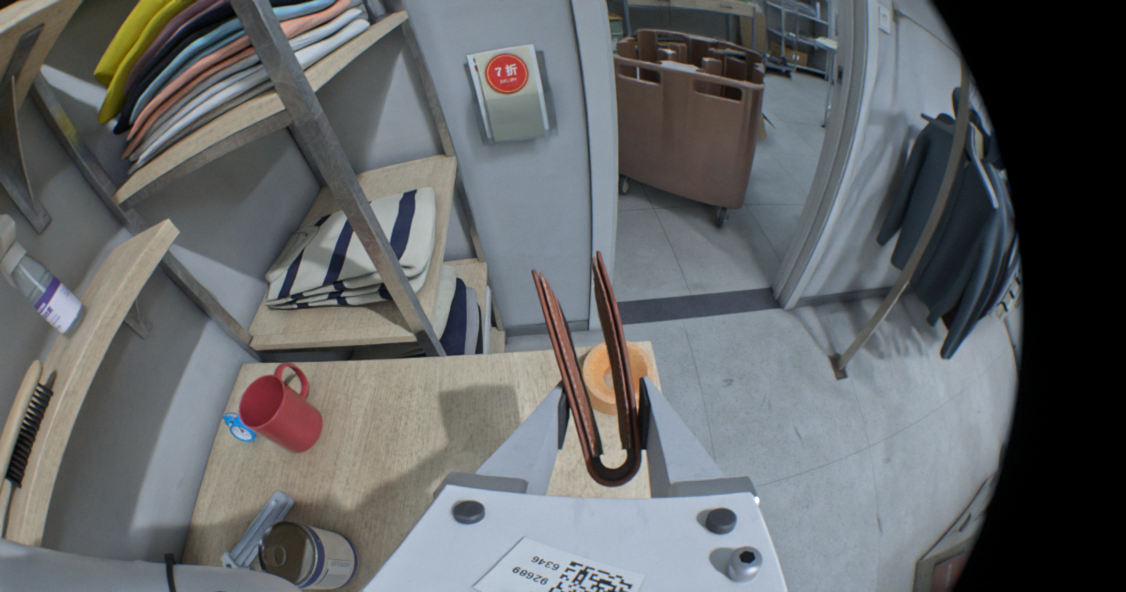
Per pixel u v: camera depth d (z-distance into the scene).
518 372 0.476
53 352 0.277
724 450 0.928
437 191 0.761
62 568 0.076
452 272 0.859
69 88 0.272
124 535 0.335
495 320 1.427
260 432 0.430
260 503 0.454
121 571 0.099
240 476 0.491
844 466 0.647
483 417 0.452
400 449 0.456
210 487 0.491
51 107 0.239
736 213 1.489
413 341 0.556
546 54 0.646
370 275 0.567
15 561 0.056
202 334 0.563
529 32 0.612
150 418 0.437
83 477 0.302
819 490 0.664
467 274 1.108
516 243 1.105
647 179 1.554
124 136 0.394
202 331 0.564
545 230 1.049
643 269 1.480
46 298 0.233
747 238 1.378
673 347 1.222
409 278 0.571
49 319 0.243
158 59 0.275
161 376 0.470
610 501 0.060
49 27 0.113
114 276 0.312
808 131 1.703
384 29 0.454
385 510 0.409
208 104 0.307
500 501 0.067
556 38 0.612
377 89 0.763
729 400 1.018
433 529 0.061
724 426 0.975
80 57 0.271
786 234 1.300
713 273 1.342
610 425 0.393
